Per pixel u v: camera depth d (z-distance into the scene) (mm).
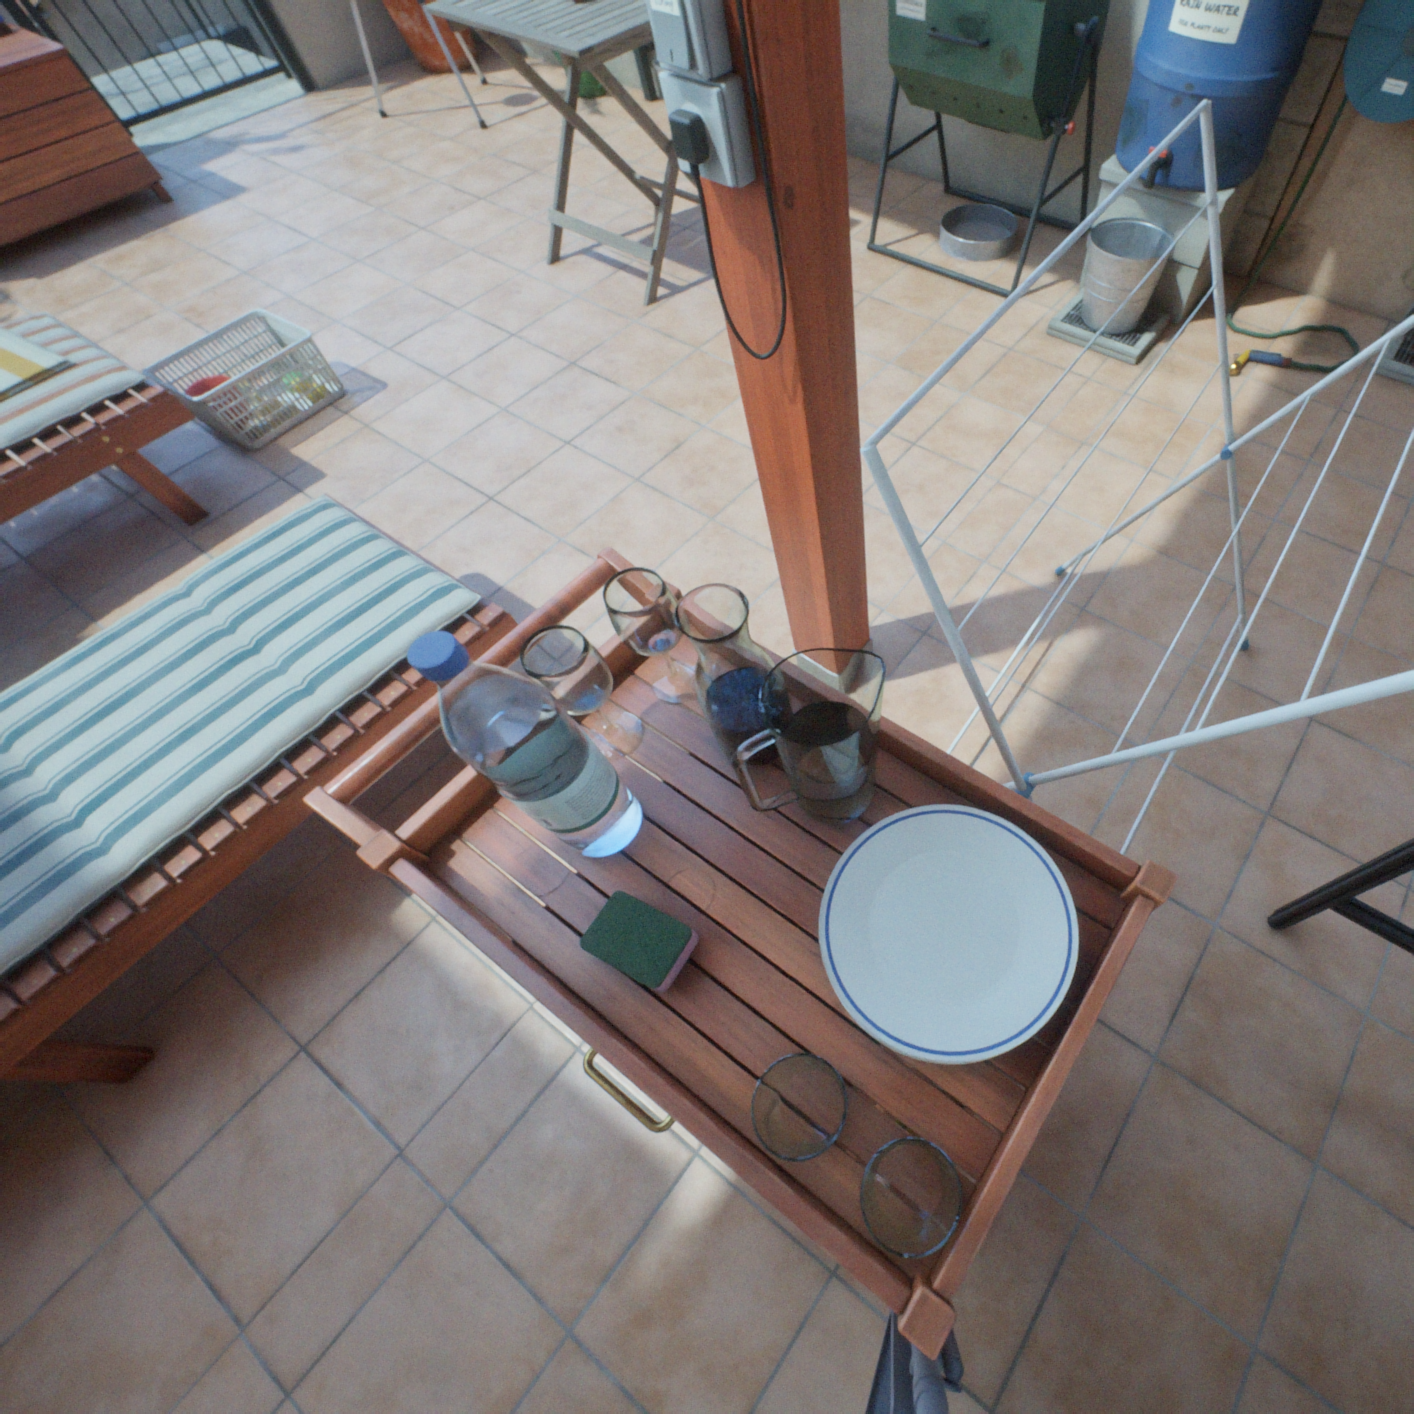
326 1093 1297
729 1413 1073
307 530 1501
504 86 3595
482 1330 1125
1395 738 1650
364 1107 1285
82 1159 1248
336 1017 1363
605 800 643
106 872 1124
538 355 2436
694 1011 645
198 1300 1147
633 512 2047
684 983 657
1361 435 2188
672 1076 625
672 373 2378
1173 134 969
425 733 732
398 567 1451
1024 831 728
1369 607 1846
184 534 2019
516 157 3194
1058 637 1806
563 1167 1235
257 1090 1301
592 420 2258
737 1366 1100
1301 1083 1291
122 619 1381
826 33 727
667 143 2354
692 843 726
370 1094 1296
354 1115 1279
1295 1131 1253
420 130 3344
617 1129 1264
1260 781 1597
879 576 1915
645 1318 1131
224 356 2219
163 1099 1295
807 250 862
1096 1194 1209
